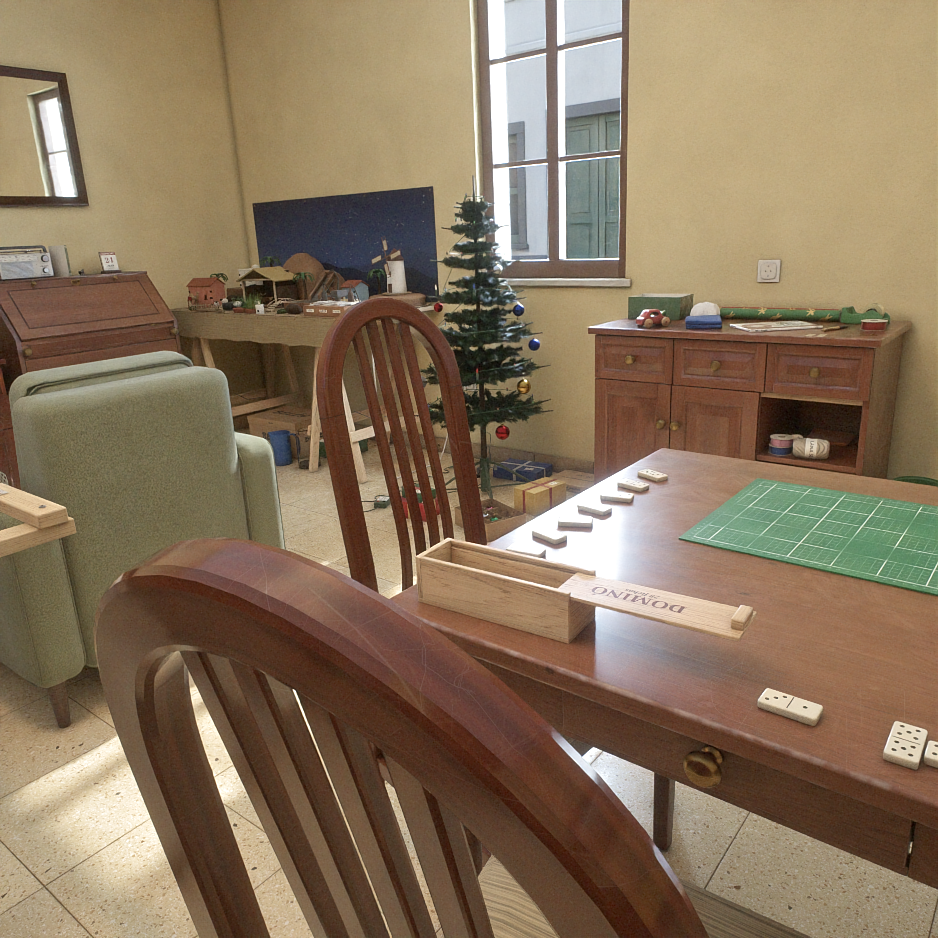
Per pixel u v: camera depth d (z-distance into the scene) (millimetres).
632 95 3071
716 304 2899
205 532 2098
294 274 4211
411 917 329
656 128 3046
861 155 2638
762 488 1192
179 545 297
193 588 263
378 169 3980
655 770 756
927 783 565
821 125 2690
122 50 4027
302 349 4721
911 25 2462
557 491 3270
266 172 4512
